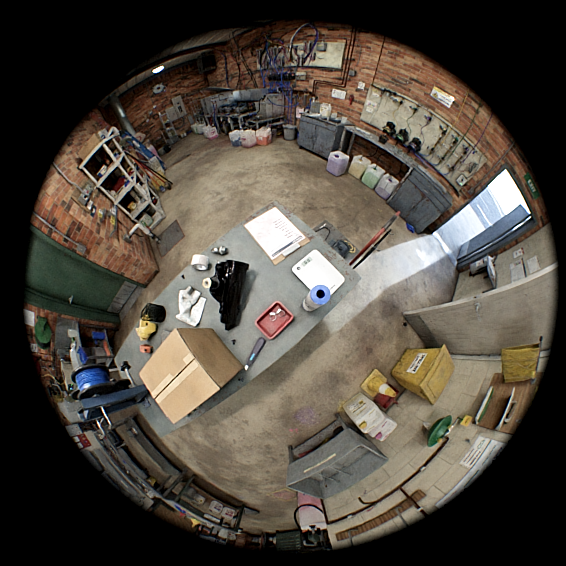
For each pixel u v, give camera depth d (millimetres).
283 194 1959
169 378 347
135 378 538
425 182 1201
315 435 1095
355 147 1933
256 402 1286
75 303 545
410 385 1033
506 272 559
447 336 1006
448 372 807
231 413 1229
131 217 1307
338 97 1151
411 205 1651
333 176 2125
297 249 774
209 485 701
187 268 740
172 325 656
